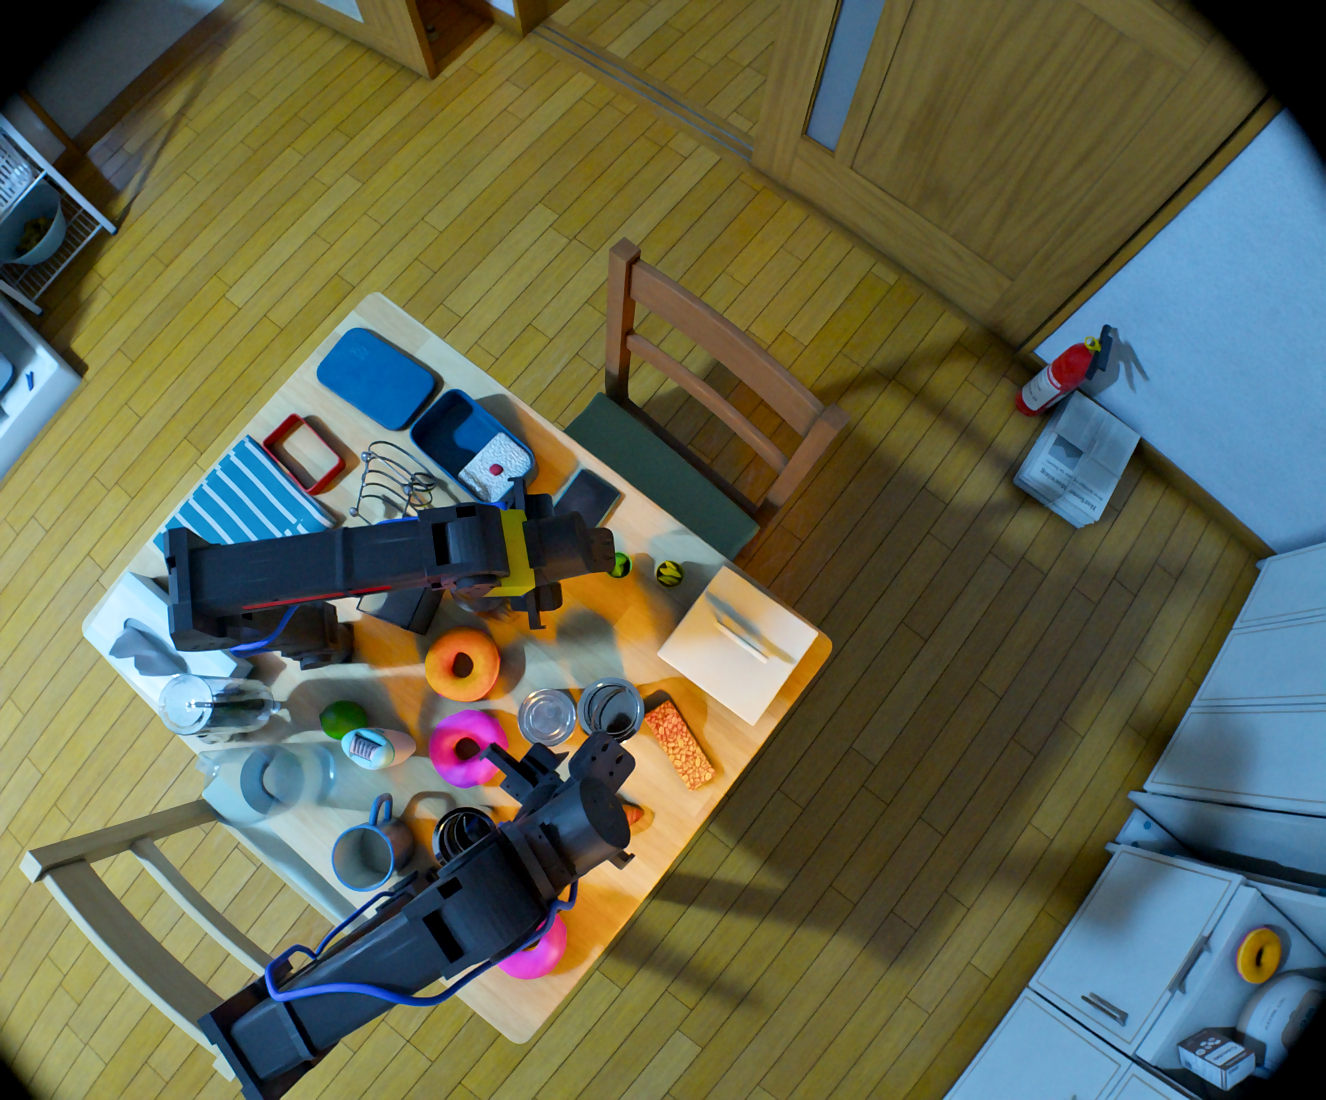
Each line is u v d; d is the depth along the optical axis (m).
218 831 1.588
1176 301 1.323
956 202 1.542
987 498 1.729
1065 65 1.108
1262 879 1.237
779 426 1.762
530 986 0.889
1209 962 1.076
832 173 1.719
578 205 1.872
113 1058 1.484
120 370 1.795
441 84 1.952
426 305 1.820
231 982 1.526
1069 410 1.686
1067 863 1.575
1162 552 1.706
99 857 0.934
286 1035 0.463
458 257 1.845
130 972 0.802
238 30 2.011
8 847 1.571
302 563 0.551
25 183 1.544
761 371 0.963
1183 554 1.705
